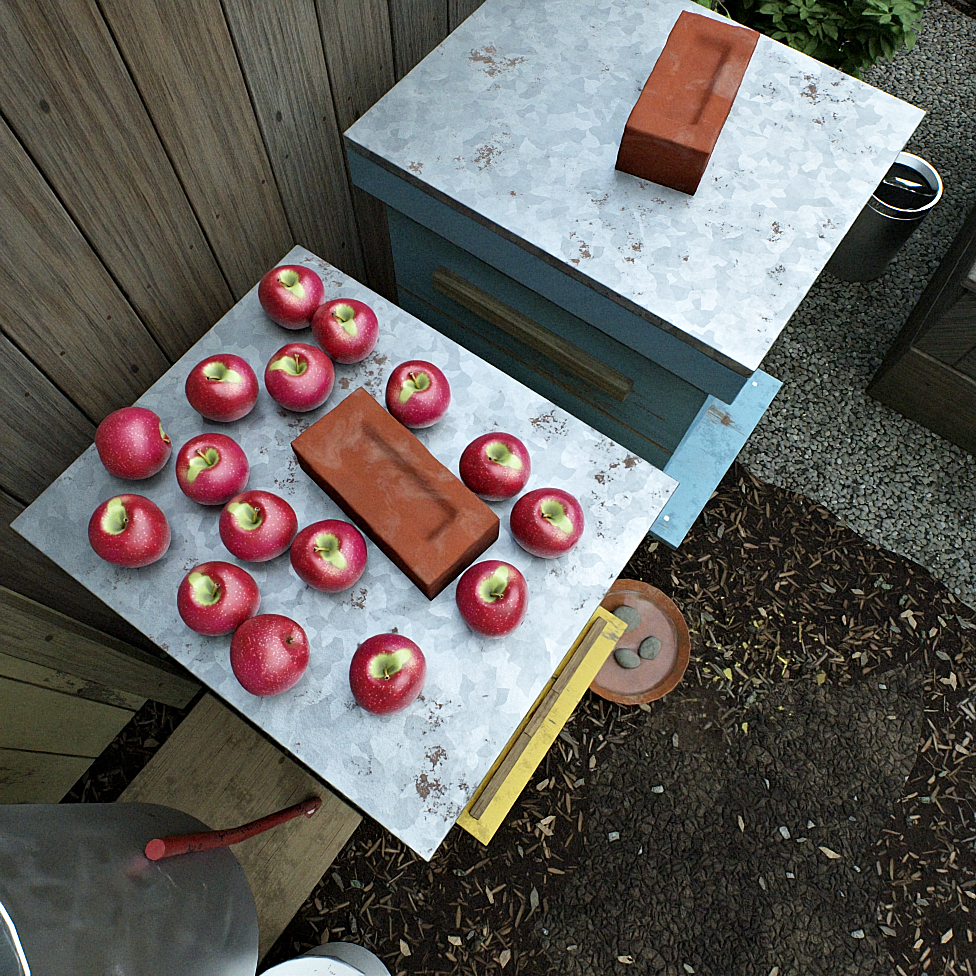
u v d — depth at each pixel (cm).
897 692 165.5
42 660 106.0
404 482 77.0
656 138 82.9
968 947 147.1
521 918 147.1
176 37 81.1
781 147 90.9
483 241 89.8
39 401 93.6
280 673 68.4
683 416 98.2
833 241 85.6
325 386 81.9
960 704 164.9
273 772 154.1
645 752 159.4
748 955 145.6
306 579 73.3
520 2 99.6
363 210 130.9
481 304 102.6
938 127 231.1
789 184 88.7
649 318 82.3
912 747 161.1
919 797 156.8
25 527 79.6
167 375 87.1
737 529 179.2
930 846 153.8
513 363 114.6
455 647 75.9
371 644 69.9
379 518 74.3
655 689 162.4
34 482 100.7
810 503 182.3
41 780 137.9
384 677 68.0
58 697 126.7
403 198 92.9
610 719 161.8
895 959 146.0
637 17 99.1
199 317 110.2
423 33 117.1
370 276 146.0
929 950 146.7
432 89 93.2
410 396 79.2
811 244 85.3
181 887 84.5
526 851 151.6
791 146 91.0
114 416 77.1
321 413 85.7
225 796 152.1
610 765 158.2
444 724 73.1
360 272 142.0
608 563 79.7
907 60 242.1
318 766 71.3
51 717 128.5
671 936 146.5
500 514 81.5
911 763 159.9
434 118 91.3
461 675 74.9
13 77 69.2
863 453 187.7
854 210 87.4
